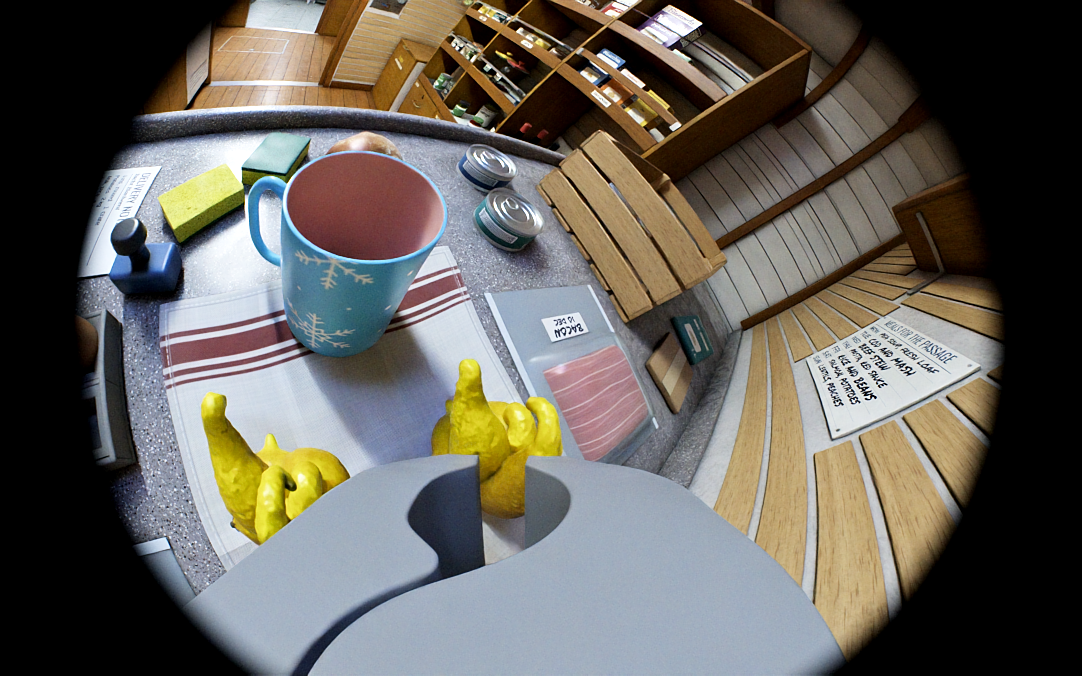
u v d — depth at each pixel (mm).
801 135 600
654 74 870
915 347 164
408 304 254
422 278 275
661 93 887
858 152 443
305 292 122
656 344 532
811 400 297
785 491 186
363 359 207
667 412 460
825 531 109
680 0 470
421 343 247
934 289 184
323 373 180
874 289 394
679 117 898
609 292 498
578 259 481
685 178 988
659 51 565
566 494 55
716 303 1052
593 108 1106
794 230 765
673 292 419
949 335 117
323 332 154
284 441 139
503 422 198
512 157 516
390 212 184
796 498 167
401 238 196
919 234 219
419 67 1280
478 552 73
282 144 184
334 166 128
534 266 397
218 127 134
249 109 151
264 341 154
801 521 138
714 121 622
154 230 87
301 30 1333
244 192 164
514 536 214
